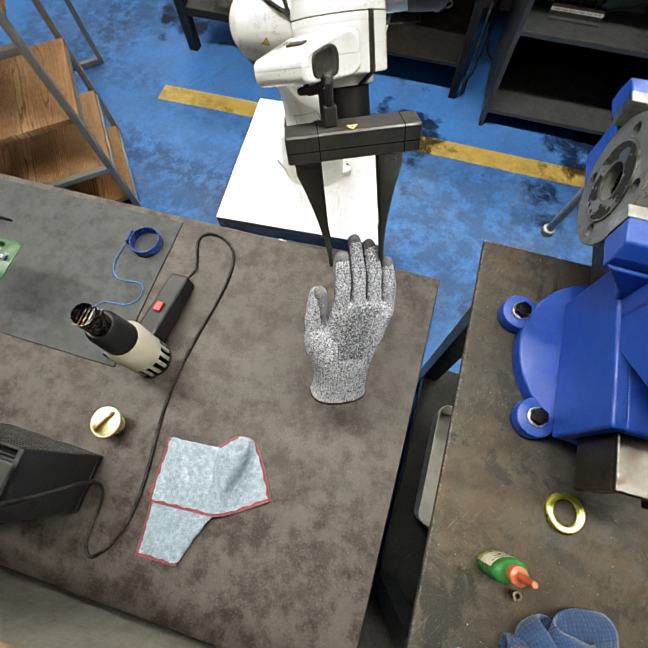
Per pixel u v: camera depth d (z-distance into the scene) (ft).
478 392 2.070
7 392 2.417
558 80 6.142
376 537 2.115
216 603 2.024
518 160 6.031
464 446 1.981
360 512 2.158
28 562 2.101
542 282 2.275
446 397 4.256
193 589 2.047
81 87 6.739
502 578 1.583
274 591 2.038
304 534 2.127
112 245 2.744
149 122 6.433
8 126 4.399
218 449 2.232
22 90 4.583
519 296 2.153
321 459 2.255
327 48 1.073
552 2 5.052
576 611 1.682
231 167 6.083
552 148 6.102
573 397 1.791
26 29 7.281
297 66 1.048
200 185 5.980
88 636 1.777
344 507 2.168
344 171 3.189
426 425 4.162
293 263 2.679
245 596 2.033
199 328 2.535
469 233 5.611
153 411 2.363
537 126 6.255
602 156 1.822
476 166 6.006
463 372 2.107
